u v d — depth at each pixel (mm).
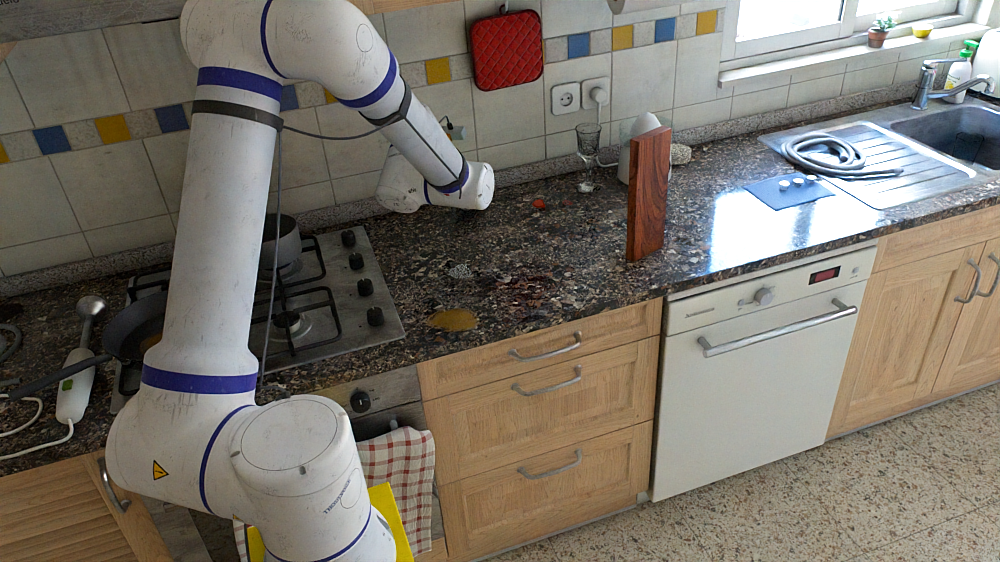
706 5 1997
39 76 1567
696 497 2224
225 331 1021
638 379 1814
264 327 1588
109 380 1486
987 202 1836
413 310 1610
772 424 2078
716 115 2200
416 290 1673
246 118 1012
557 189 2032
